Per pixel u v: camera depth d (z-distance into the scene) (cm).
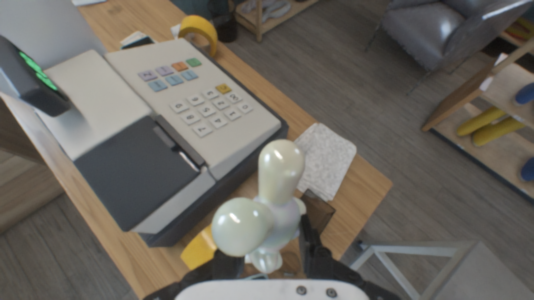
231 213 10.4
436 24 158.9
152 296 11.0
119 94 35.9
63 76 36.5
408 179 156.3
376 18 237.8
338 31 222.2
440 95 195.5
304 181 49.0
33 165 104.7
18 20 32.3
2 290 109.4
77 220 126.0
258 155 44.5
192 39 69.6
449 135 164.3
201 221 46.2
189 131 36.4
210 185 38.4
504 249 140.5
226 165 37.5
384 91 191.6
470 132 159.6
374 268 128.9
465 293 54.0
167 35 69.4
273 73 189.3
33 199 117.0
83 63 38.0
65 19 38.1
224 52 68.4
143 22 71.0
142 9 73.7
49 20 35.6
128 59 42.5
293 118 59.7
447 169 162.7
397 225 141.2
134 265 41.7
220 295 9.5
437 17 161.3
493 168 155.5
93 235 123.4
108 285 114.1
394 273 109.8
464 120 172.0
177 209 34.7
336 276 12.2
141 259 42.2
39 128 52.0
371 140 168.0
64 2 38.1
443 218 145.9
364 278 126.1
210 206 43.9
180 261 42.6
